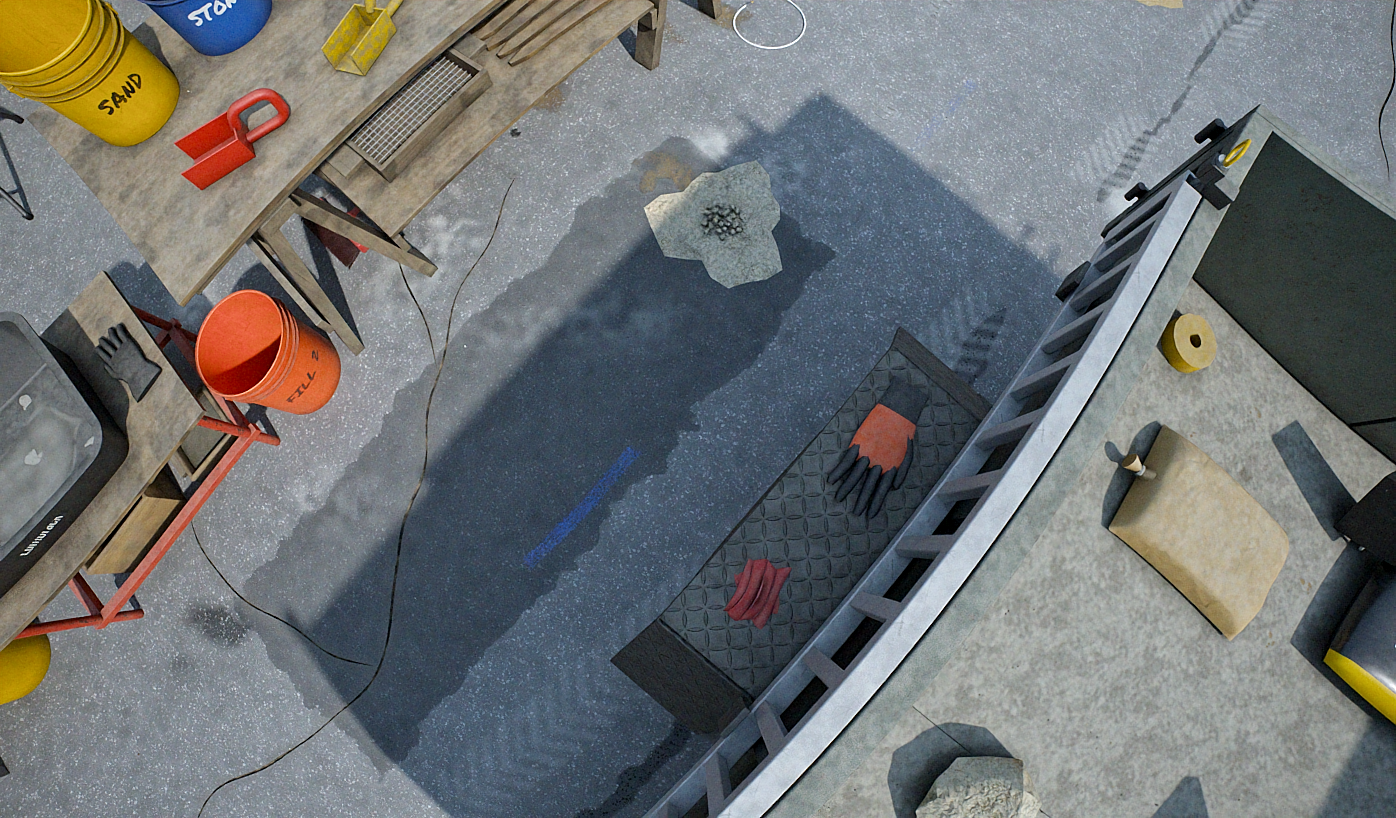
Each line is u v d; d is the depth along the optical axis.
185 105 1.200
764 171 2.026
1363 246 0.957
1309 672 1.126
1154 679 1.131
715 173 2.024
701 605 1.065
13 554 1.228
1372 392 1.138
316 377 1.754
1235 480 1.130
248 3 1.171
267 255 1.700
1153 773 1.091
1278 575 1.169
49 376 1.420
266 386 1.545
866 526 1.090
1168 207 0.882
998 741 1.115
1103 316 0.855
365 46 1.156
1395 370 1.072
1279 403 1.248
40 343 1.282
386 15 1.169
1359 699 1.115
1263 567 1.085
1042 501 0.794
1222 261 1.206
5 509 1.348
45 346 1.281
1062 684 1.135
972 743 1.116
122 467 1.377
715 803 0.769
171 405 1.409
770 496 1.100
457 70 1.775
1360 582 1.164
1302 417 1.241
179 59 1.227
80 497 1.301
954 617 0.766
